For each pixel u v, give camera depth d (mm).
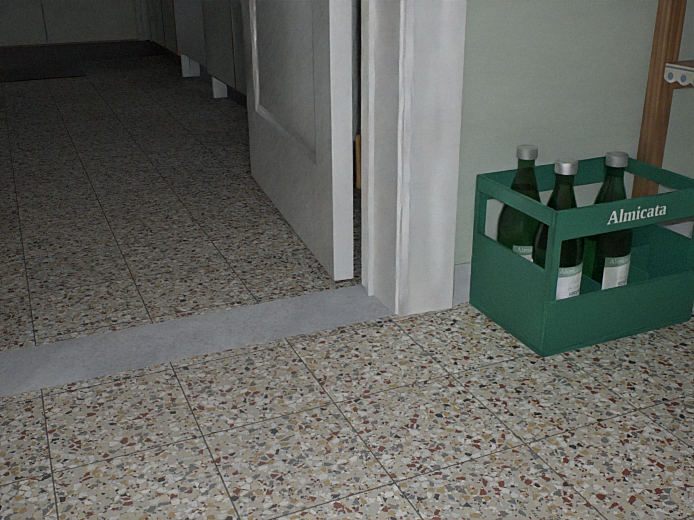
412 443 1064
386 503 952
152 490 978
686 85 1449
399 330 1371
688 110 1542
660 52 1406
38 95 3479
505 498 959
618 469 1009
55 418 1127
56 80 3848
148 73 4024
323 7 1380
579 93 1419
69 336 1360
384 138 1348
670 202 1267
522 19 1316
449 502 953
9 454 1049
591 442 1063
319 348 1313
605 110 1458
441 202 1361
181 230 1851
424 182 1338
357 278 1581
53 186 2191
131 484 989
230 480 995
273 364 1265
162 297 1505
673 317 1371
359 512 938
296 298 1496
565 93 1407
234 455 1043
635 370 1238
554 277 1222
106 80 3835
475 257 1417
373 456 1038
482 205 1379
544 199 1474
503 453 1042
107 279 1587
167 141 2667
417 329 1373
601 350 1298
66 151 2552
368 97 1354
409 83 1260
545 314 1245
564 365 1254
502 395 1174
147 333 1368
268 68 1873
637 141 1517
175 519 929
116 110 3159
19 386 1209
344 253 1534
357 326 1386
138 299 1498
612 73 1434
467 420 1114
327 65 1403
